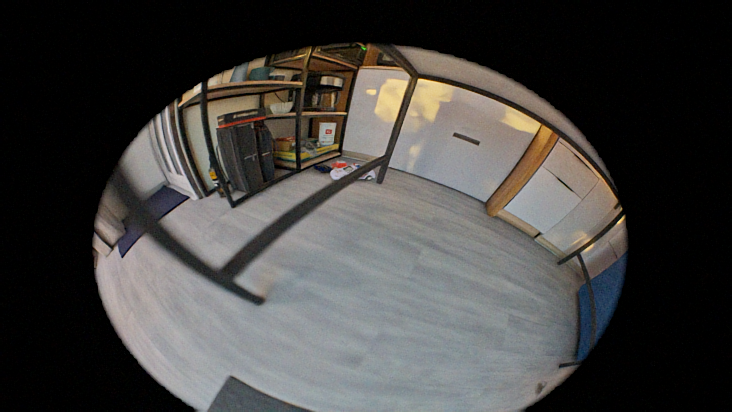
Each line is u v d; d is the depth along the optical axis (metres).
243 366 0.269
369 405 0.242
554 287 0.580
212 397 0.149
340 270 0.512
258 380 0.250
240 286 0.282
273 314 0.391
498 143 0.597
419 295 0.488
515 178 0.645
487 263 0.616
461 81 0.223
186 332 0.278
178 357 0.206
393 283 0.506
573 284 0.624
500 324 0.433
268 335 0.349
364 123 0.828
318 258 0.529
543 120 0.198
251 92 0.346
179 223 0.528
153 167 0.505
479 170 0.816
